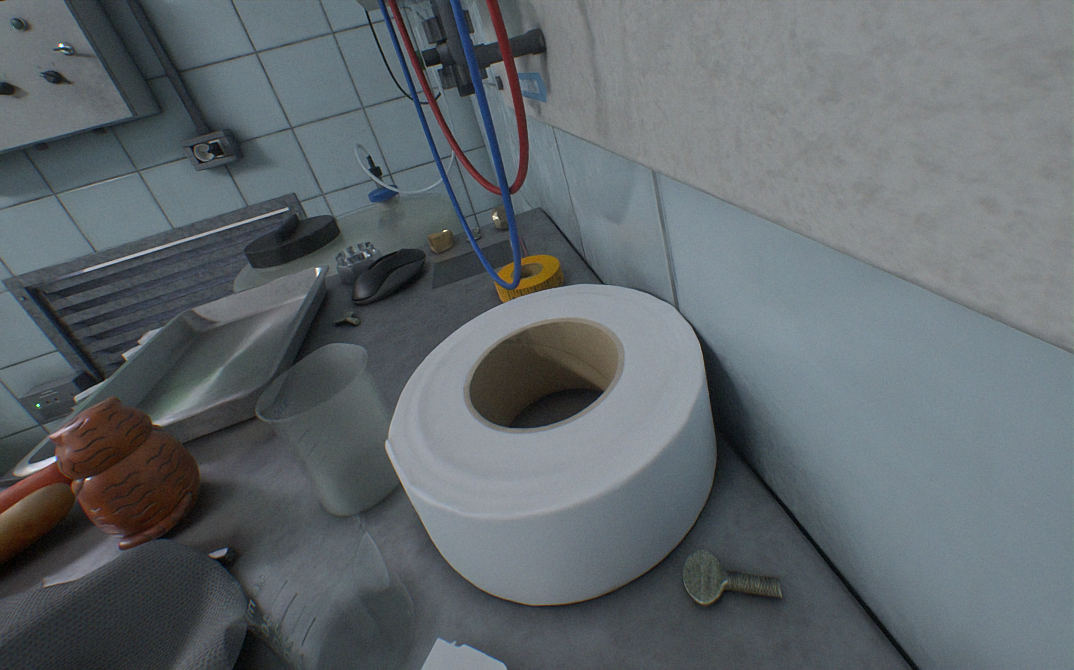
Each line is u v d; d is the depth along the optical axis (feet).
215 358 1.462
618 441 0.581
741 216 0.512
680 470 0.588
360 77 4.180
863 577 0.512
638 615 0.558
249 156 4.153
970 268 0.239
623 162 0.829
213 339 1.601
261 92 4.020
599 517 0.535
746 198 0.415
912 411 0.365
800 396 0.515
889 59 0.244
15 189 3.792
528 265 1.417
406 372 1.146
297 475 0.916
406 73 1.150
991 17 0.195
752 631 0.517
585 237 1.368
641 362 0.707
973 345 0.297
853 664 0.473
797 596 0.536
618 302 0.872
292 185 4.321
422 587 0.654
